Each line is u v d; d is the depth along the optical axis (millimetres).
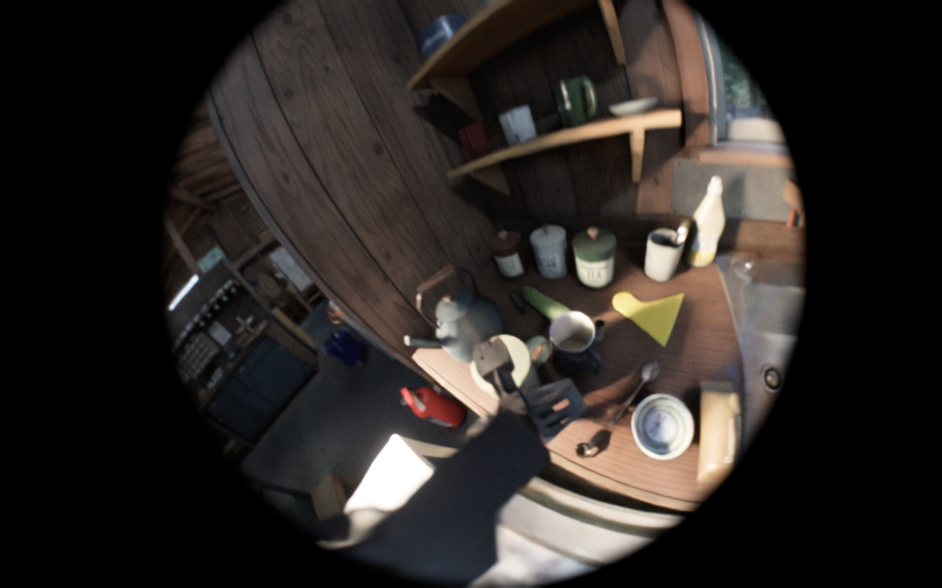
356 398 1382
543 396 192
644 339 287
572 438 220
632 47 215
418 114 492
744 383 124
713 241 275
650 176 369
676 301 301
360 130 377
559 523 332
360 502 212
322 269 353
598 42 245
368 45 326
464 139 473
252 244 2874
